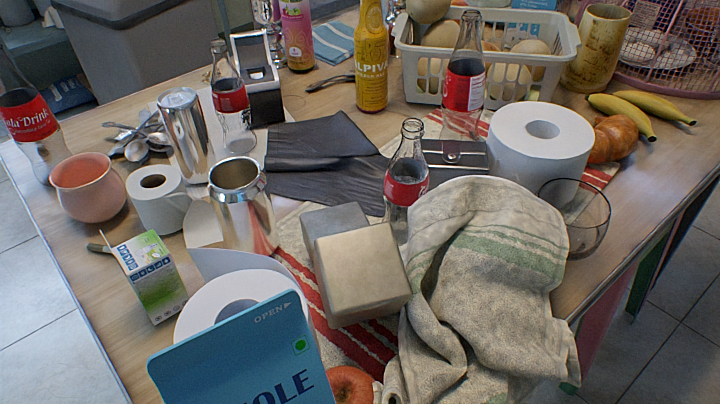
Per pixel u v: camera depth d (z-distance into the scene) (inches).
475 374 18.76
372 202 26.47
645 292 50.20
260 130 32.02
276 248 24.40
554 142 24.08
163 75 65.12
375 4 28.54
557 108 26.26
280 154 29.95
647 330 53.77
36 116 25.56
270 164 28.53
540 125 25.75
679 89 33.15
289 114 33.27
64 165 25.39
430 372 17.86
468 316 18.44
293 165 28.46
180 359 9.36
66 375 51.88
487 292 18.96
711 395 48.41
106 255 24.60
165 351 9.02
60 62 84.57
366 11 28.77
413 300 18.44
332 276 17.37
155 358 8.97
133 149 29.03
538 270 18.93
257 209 21.42
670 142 29.90
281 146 30.56
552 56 28.76
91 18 59.00
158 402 19.06
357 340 20.58
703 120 31.45
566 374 18.25
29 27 72.40
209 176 21.07
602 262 23.40
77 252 24.80
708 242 62.58
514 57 29.11
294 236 24.95
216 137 31.59
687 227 49.85
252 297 17.82
